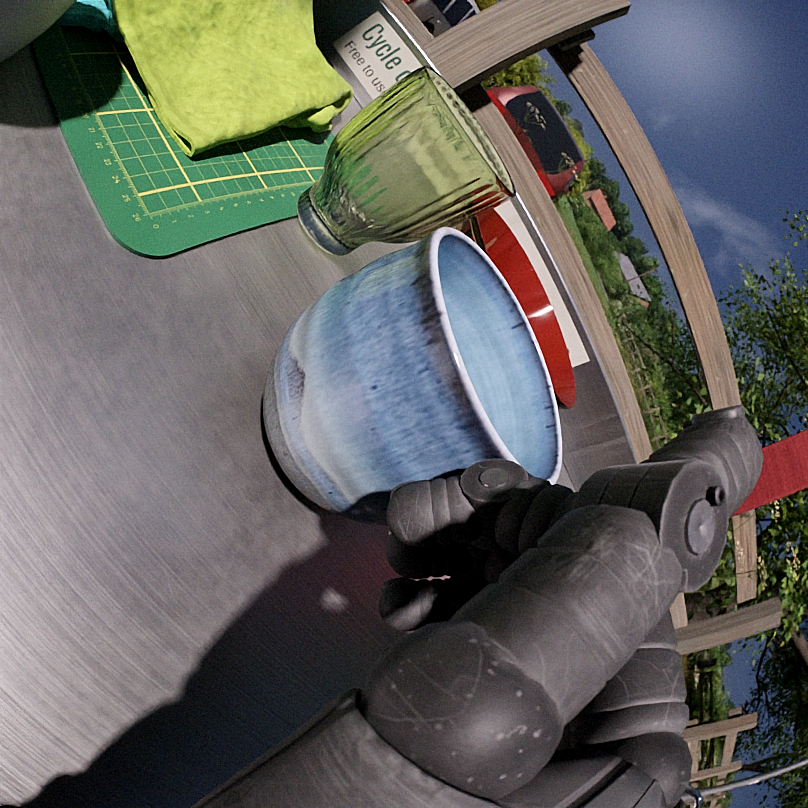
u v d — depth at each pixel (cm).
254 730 10.8
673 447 5.6
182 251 14.8
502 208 37.6
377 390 10.5
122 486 10.7
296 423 12.1
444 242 12.9
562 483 46.7
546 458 14.3
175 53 14.6
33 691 6.1
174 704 9.2
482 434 9.9
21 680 6.0
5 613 6.5
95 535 9.5
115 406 11.2
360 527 18.4
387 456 10.9
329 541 16.7
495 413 17.4
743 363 865.8
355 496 12.3
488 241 29.0
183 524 11.9
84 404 10.3
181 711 9.3
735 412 5.6
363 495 12.0
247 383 15.9
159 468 11.9
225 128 16.7
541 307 31.6
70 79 10.5
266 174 20.4
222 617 11.8
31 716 5.7
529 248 38.8
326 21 31.6
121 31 11.2
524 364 16.8
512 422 16.7
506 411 17.1
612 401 43.5
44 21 6.3
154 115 14.6
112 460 10.6
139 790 6.9
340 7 30.4
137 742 7.7
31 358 9.1
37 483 8.5
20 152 9.0
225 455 14.1
